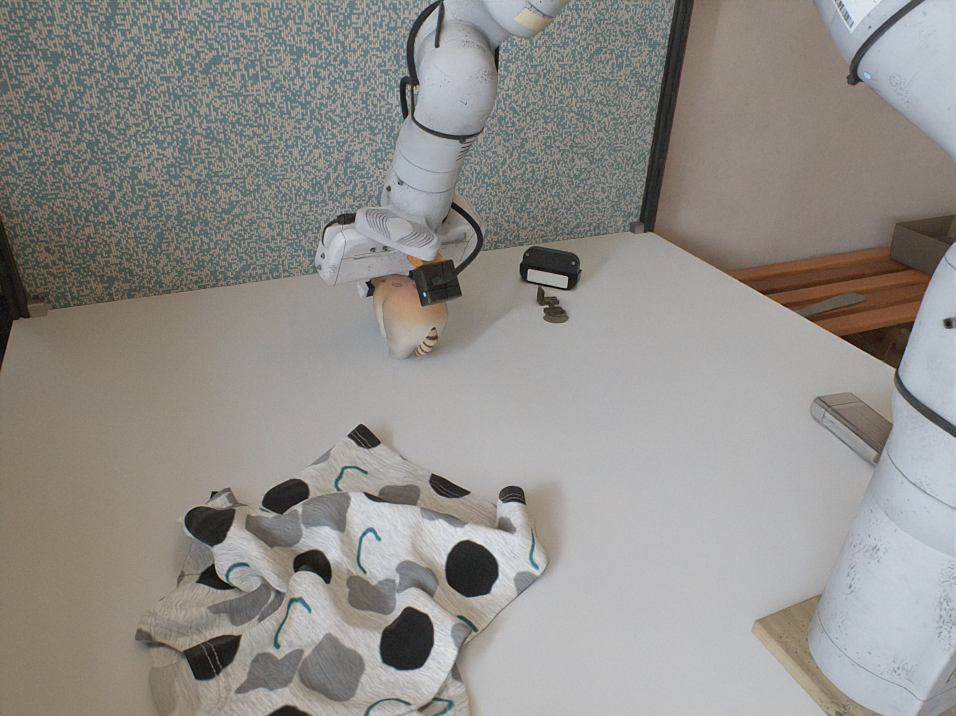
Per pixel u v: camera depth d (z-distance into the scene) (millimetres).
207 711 445
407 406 766
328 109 952
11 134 821
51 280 915
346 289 1015
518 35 588
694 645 514
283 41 890
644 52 1104
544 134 1102
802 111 1392
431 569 541
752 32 1260
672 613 539
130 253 939
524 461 691
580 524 618
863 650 448
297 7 878
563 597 548
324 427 728
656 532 613
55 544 578
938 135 408
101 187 886
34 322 900
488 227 1143
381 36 934
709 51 1245
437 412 758
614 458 700
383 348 873
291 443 703
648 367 854
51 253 900
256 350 858
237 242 990
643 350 890
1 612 519
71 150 854
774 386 826
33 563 560
